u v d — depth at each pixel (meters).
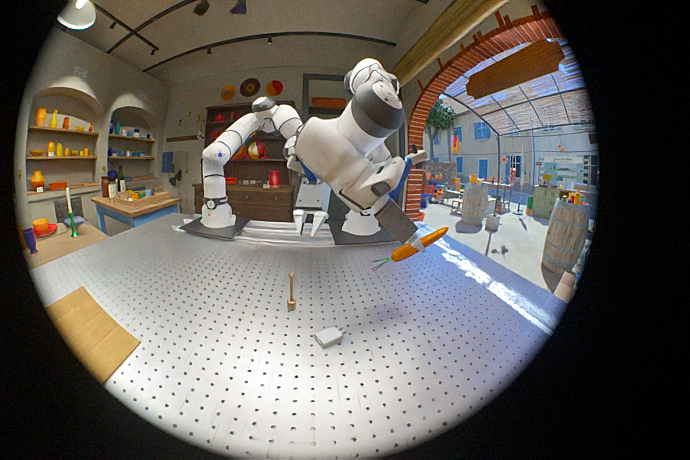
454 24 0.613
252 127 0.856
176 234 0.643
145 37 1.129
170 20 1.052
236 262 0.520
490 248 1.506
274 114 0.786
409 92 1.869
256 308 0.318
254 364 0.161
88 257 0.212
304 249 0.662
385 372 0.131
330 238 0.775
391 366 0.140
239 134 0.803
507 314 0.105
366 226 0.738
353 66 2.485
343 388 0.115
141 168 2.392
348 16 1.419
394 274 0.447
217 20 1.369
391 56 1.862
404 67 1.555
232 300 0.331
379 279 0.434
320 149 0.290
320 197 0.428
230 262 0.514
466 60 0.839
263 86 2.593
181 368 0.101
